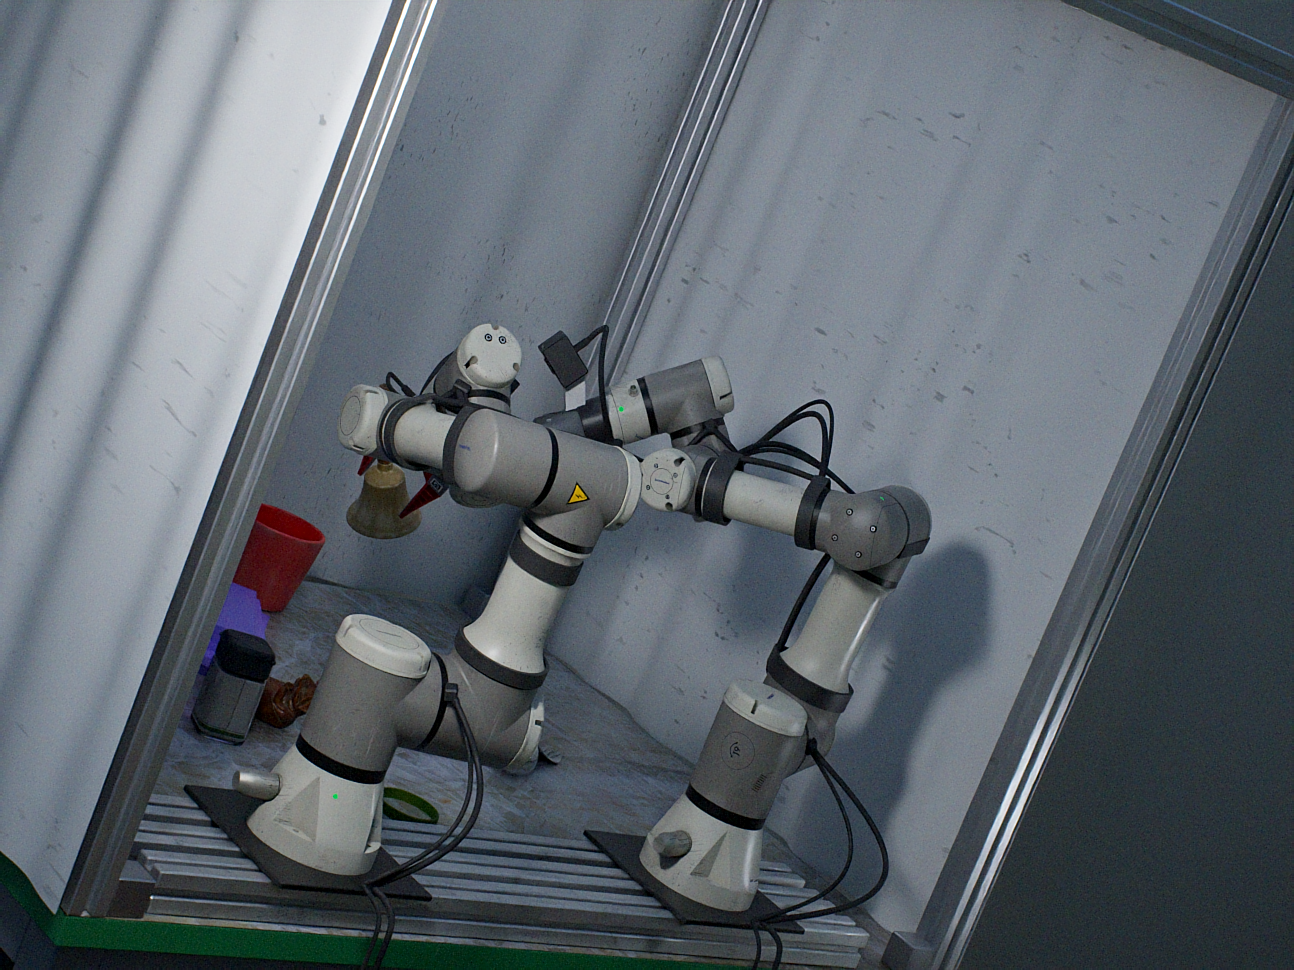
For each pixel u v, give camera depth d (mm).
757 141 3906
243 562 3680
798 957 3327
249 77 2642
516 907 3031
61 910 2686
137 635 2641
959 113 3679
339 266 2582
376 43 2547
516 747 2954
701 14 3923
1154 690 5592
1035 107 3598
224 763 3172
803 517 3223
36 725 2732
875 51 3791
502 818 3368
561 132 3869
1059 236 3534
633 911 3143
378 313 3798
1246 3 5005
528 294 3937
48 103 2860
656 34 3890
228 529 2631
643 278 3971
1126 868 5585
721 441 3381
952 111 3685
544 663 2978
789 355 3816
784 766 3243
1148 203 3460
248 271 2611
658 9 3877
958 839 3453
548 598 2909
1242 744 5450
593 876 3202
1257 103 3362
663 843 3205
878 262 3734
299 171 2574
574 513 2876
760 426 3833
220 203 2650
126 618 2667
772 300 3857
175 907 2765
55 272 2831
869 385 3723
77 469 2756
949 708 3558
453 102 3742
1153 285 3429
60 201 2836
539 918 3057
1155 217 3448
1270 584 5453
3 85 2927
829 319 3772
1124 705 5578
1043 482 3508
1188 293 3392
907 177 3719
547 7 3777
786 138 3878
